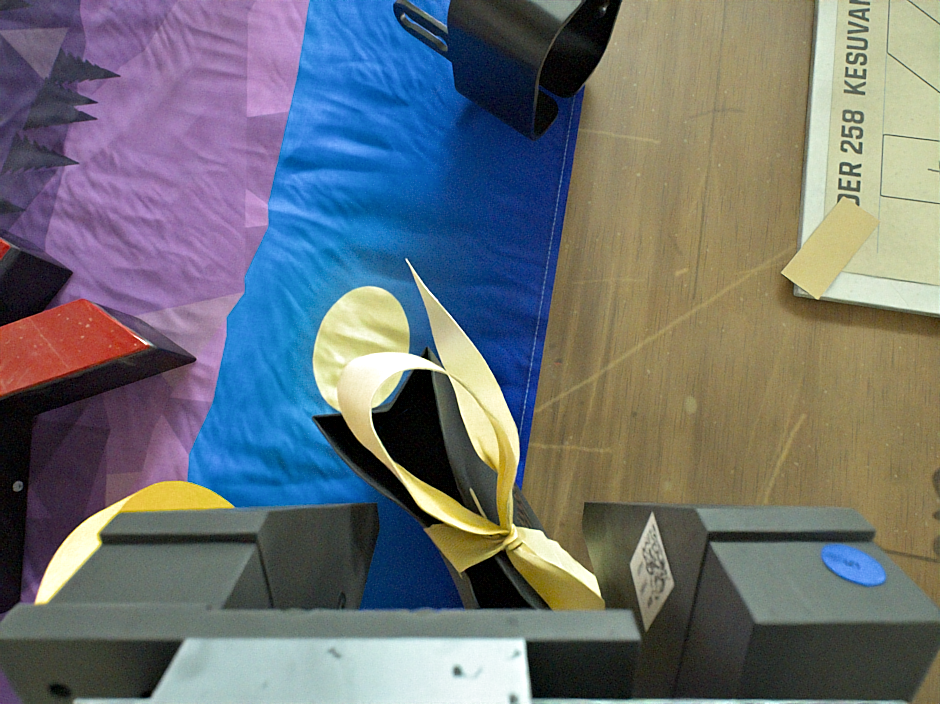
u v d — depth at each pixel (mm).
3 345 232
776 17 288
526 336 261
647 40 289
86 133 296
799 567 71
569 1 209
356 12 302
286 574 89
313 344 266
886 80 271
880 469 242
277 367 265
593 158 278
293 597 92
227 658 57
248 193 284
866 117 268
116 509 170
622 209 272
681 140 277
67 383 239
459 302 266
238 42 302
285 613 62
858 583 68
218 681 54
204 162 289
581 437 252
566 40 282
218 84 298
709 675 77
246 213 282
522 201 275
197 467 258
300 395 262
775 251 263
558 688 62
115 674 62
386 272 271
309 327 268
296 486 254
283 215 280
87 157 294
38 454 264
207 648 58
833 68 275
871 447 244
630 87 284
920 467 241
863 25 278
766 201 268
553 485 248
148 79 301
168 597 69
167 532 78
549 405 255
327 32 300
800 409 248
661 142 278
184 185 287
